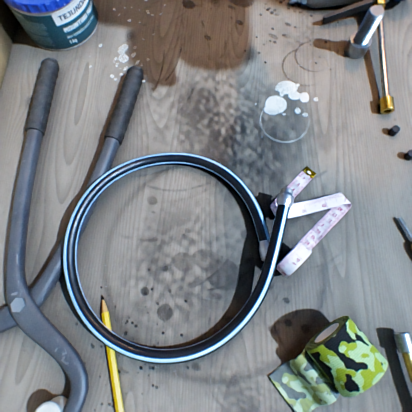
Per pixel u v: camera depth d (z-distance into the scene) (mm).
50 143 454
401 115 457
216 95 474
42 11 438
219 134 453
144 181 434
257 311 380
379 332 371
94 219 418
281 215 379
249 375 360
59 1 435
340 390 323
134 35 511
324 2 504
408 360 347
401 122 454
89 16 489
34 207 425
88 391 358
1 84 483
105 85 483
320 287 387
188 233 410
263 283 360
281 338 371
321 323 375
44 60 469
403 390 354
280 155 442
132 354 352
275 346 368
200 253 402
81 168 441
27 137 433
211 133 454
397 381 356
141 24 518
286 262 359
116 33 513
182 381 359
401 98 466
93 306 385
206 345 355
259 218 396
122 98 446
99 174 415
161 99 474
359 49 472
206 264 398
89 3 482
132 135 456
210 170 426
